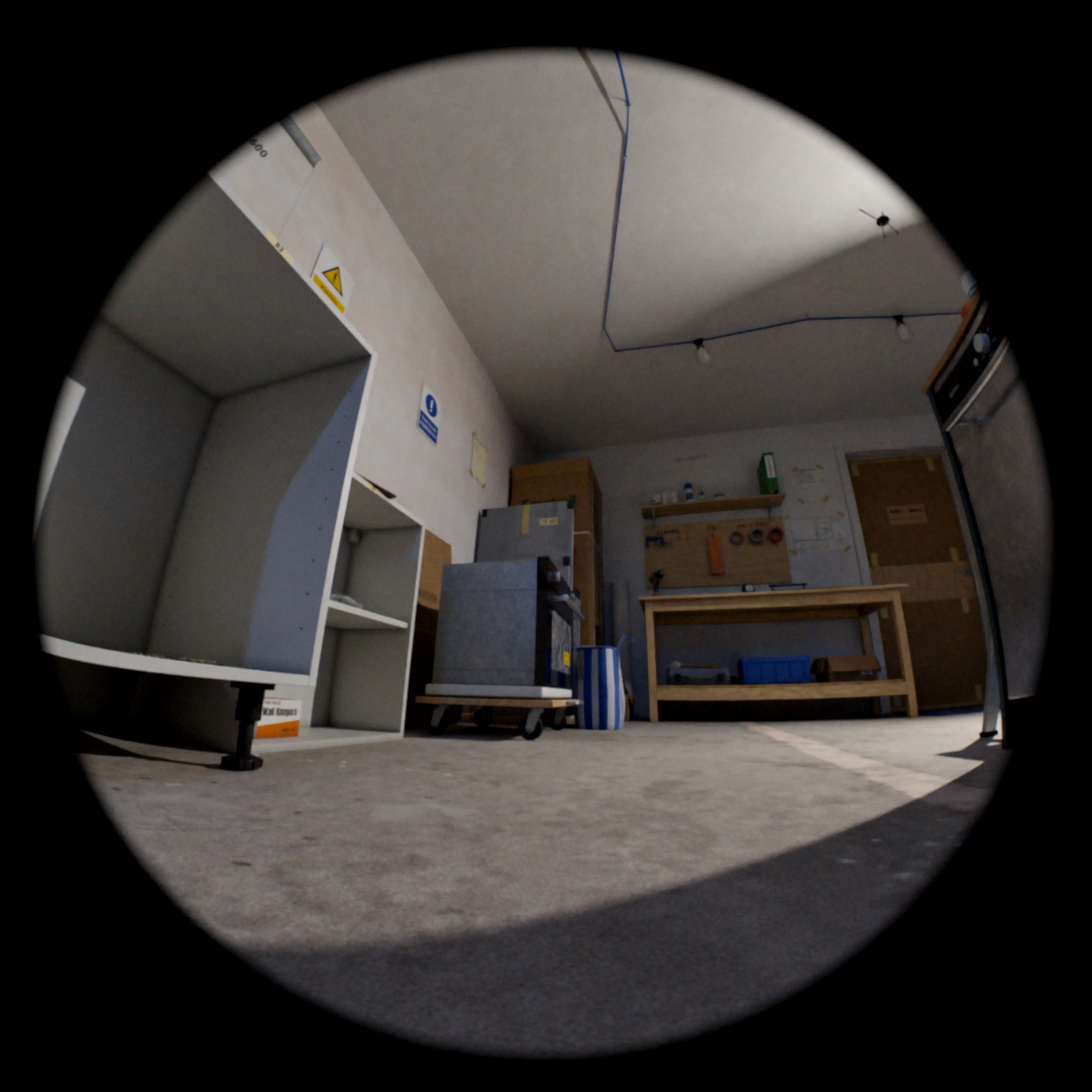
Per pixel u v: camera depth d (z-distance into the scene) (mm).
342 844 377
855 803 525
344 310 1677
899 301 2297
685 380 3144
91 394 766
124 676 803
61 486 712
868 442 3372
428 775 756
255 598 826
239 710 681
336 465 869
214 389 1043
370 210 1847
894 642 2993
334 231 1618
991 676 1041
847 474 3334
